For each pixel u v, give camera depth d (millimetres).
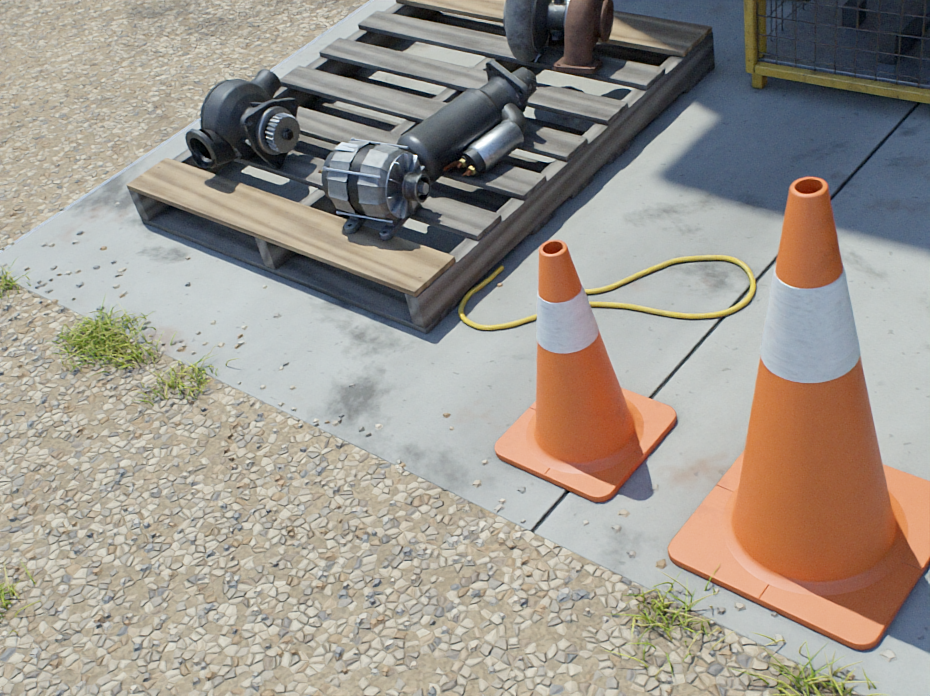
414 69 3445
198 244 3211
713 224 2856
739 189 2938
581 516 2271
